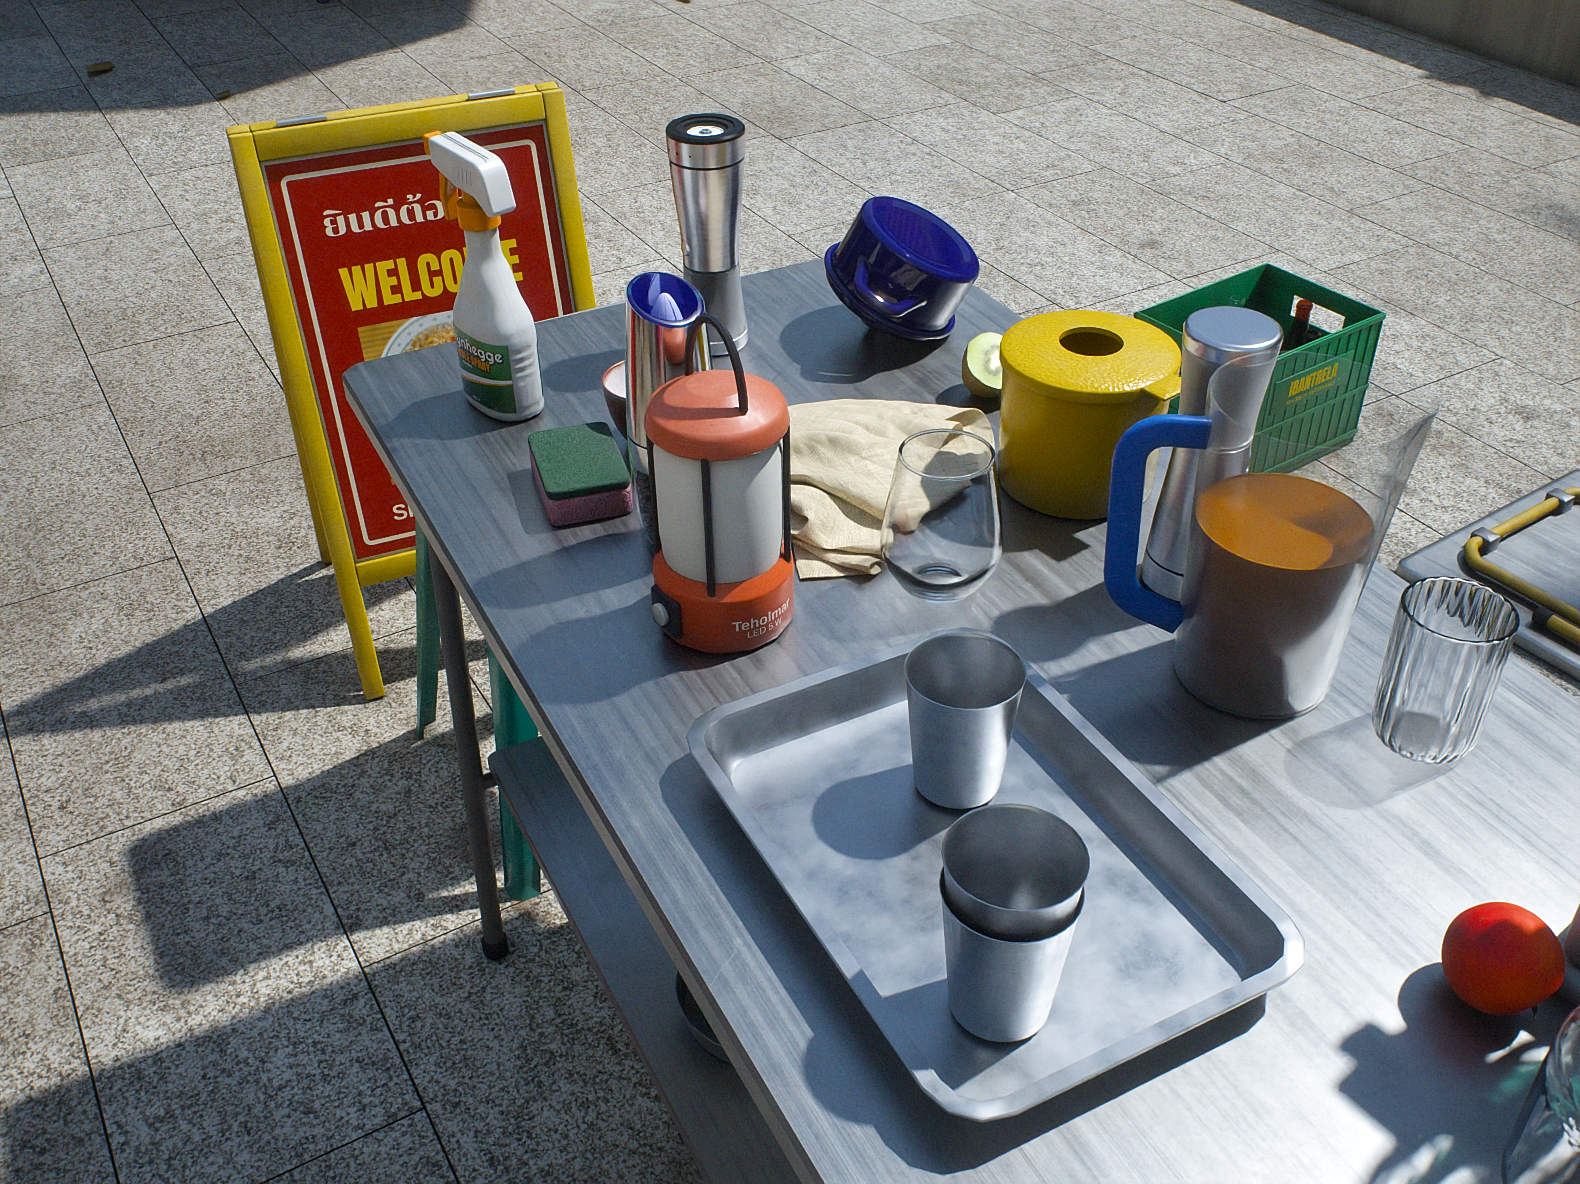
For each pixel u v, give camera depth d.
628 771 0.925
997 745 0.861
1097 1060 0.718
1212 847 0.829
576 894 1.455
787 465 0.971
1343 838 0.875
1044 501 1.142
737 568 0.980
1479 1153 0.710
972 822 0.739
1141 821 0.867
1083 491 1.126
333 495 2.026
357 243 1.931
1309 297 2.671
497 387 1.248
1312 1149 0.712
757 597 0.992
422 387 1.321
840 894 0.842
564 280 2.053
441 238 1.970
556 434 1.191
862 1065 0.752
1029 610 1.054
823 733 0.950
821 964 0.803
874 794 0.906
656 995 1.357
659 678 0.997
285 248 1.900
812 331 1.403
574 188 2.009
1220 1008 0.741
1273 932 0.787
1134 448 0.896
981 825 0.743
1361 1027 0.768
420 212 1.948
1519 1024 0.769
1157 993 0.785
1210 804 0.898
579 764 0.931
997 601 1.062
